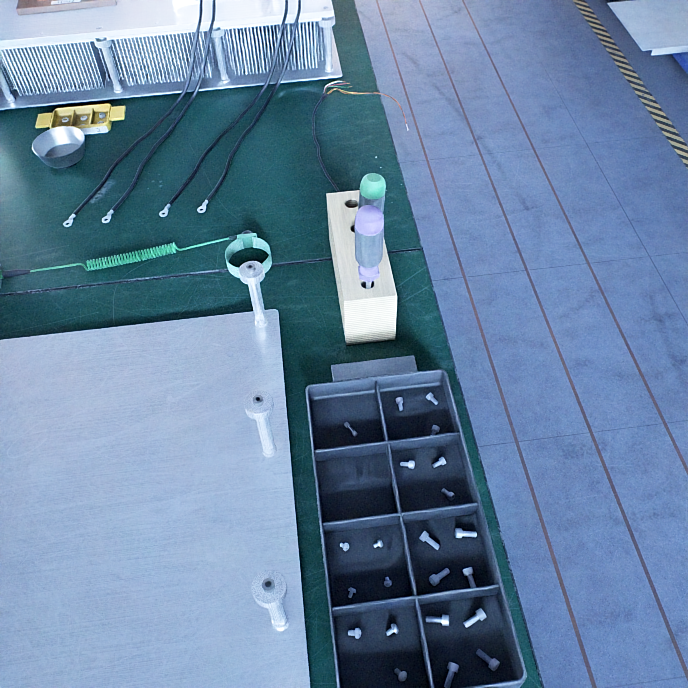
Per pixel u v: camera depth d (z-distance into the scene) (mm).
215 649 665
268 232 1036
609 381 1819
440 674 651
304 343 905
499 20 2982
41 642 674
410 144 2467
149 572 714
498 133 2491
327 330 917
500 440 1721
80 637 676
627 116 2530
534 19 2978
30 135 1206
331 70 1280
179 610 689
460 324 1953
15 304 963
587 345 1894
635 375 1828
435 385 852
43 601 699
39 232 1052
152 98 1265
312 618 690
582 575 1509
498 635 671
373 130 1184
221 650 665
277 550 724
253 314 925
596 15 2982
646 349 1879
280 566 713
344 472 784
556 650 1417
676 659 1400
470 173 2358
